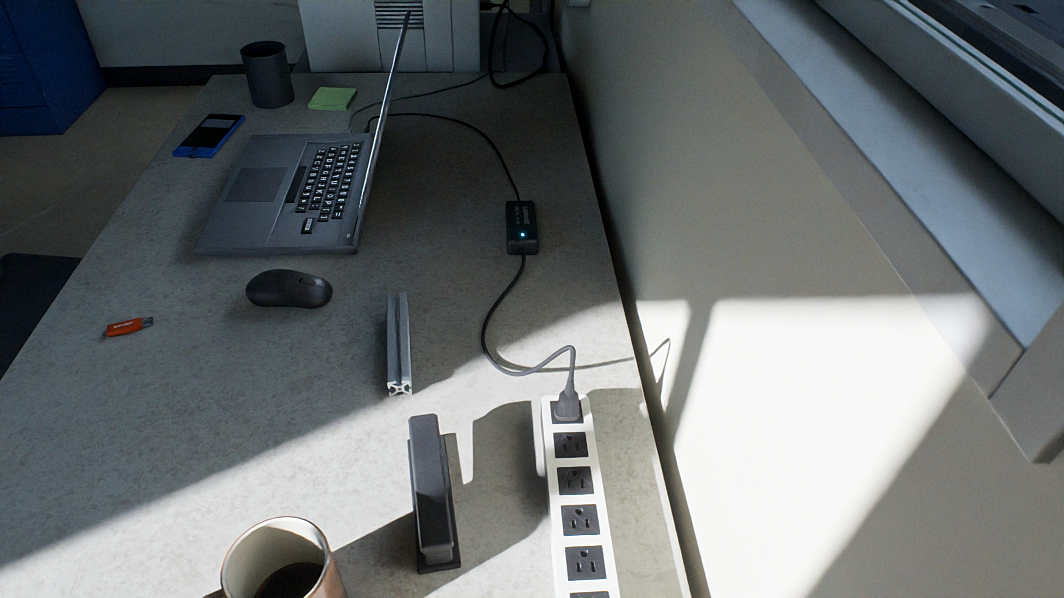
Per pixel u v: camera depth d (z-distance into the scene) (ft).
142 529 2.042
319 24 4.595
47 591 1.878
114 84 9.893
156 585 1.911
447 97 4.365
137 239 3.146
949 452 0.933
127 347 2.619
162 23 9.360
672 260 2.372
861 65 1.391
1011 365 0.785
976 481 0.877
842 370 1.230
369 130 3.935
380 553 2.019
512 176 3.654
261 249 3.043
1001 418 0.799
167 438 2.303
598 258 3.136
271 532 1.776
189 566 1.960
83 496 2.117
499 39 5.504
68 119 8.929
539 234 3.263
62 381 2.475
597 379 2.574
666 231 2.444
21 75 8.208
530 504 2.162
